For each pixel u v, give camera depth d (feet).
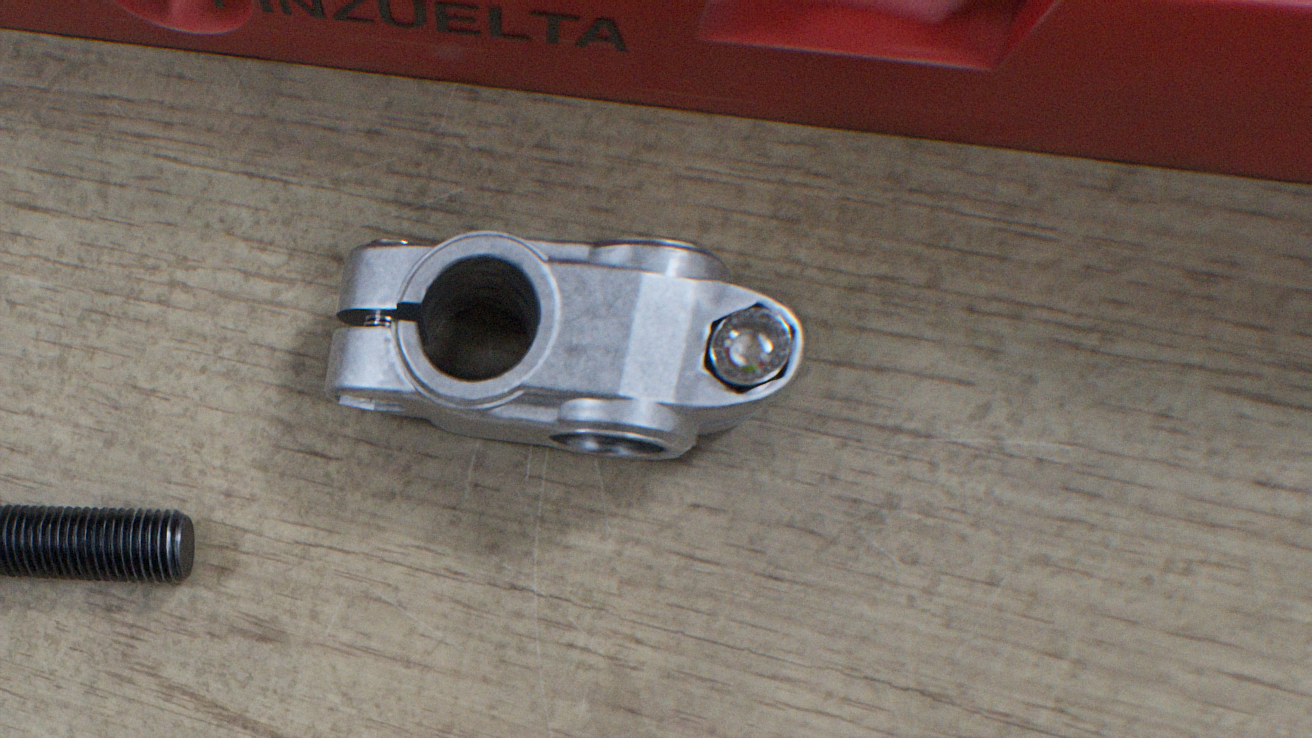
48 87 0.822
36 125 0.827
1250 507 0.659
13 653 0.878
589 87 0.711
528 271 0.646
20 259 0.842
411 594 0.792
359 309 0.700
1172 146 0.626
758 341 0.634
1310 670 0.660
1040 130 0.641
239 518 0.819
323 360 0.791
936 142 0.680
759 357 0.635
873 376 0.702
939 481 0.699
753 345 0.636
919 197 0.686
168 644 0.844
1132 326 0.664
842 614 0.722
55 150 0.826
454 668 0.790
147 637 0.848
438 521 0.782
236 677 0.833
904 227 0.689
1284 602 0.659
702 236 0.719
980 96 0.620
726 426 0.704
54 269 0.836
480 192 0.752
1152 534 0.673
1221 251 0.649
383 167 0.766
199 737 0.845
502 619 0.778
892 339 0.698
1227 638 0.669
